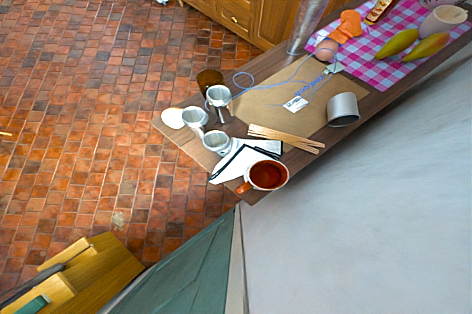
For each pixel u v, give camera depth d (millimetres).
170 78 1388
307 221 260
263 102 424
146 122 1286
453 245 106
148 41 1486
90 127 1276
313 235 216
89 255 875
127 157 1221
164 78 1388
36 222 1104
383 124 501
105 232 1054
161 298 398
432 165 189
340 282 133
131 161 1209
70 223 1102
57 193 1151
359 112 421
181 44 1484
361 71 451
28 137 1256
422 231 127
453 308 82
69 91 1357
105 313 654
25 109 1316
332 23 494
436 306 87
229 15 1279
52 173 1186
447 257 103
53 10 1581
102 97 1342
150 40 1488
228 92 327
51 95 1350
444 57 464
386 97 432
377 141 393
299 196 398
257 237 335
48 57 1443
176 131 408
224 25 1400
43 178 1178
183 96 1350
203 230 1019
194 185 1170
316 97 428
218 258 381
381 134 423
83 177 1179
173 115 368
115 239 1061
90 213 1123
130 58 1439
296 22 382
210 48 1472
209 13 1402
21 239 1079
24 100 1336
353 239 165
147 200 1140
